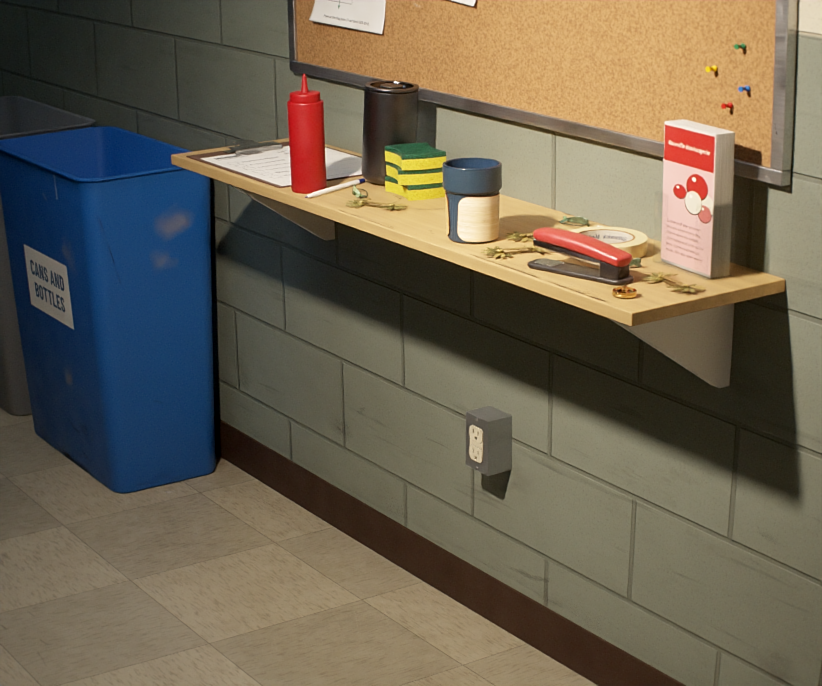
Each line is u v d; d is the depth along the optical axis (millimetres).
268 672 2765
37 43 4056
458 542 2967
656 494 2480
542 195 2544
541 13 2423
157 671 2767
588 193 2452
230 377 3567
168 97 3515
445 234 2392
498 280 2689
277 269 3286
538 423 2687
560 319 2578
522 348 2677
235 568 3151
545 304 2601
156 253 3340
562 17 2386
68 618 2952
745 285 2130
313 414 3300
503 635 2882
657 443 2452
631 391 2475
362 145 2687
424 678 2741
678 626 2504
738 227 2209
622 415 2505
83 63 3847
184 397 3491
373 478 3163
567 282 2151
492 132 2610
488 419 2727
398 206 2539
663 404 2421
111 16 3665
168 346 3428
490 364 2761
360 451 3180
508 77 2524
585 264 2232
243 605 3003
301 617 2957
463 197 2312
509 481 2792
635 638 2600
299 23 2987
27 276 3599
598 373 2531
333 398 3219
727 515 2357
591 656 2702
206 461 3575
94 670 2769
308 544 3252
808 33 2021
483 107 2584
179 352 3448
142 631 2906
